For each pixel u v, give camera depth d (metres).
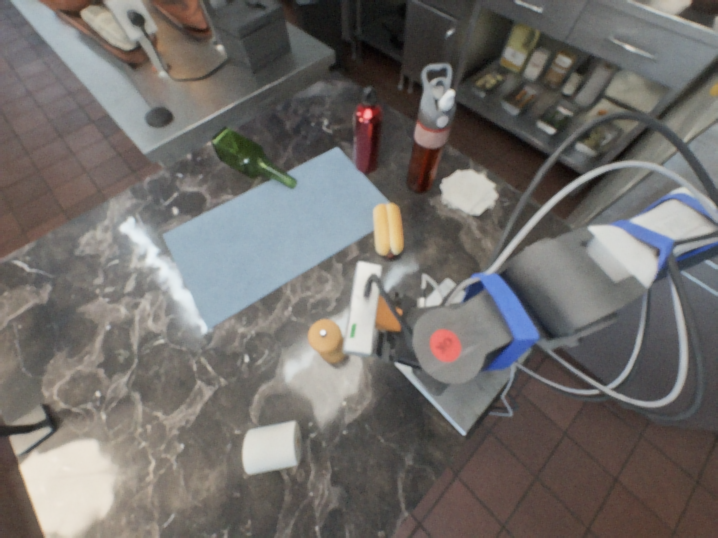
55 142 2.100
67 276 0.626
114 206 0.707
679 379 0.232
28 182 1.937
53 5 1.078
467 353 0.193
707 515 1.156
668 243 0.222
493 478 1.214
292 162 0.766
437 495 1.190
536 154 2.015
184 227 0.676
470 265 0.631
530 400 1.343
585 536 1.133
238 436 0.493
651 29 1.162
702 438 1.271
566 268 0.208
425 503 1.179
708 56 1.102
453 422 0.490
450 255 0.642
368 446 0.486
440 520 1.155
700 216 0.265
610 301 0.196
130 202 0.712
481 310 0.188
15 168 1.992
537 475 1.219
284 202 0.706
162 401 0.518
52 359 0.551
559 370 1.398
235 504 0.453
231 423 0.502
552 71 1.930
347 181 0.733
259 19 0.862
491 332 0.183
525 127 1.843
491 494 1.191
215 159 0.773
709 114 0.645
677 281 0.221
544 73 2.085
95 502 0.455
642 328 0.323
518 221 0.680
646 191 0.675
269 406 0.513
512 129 1.854
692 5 1.102
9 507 0.928
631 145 1.997
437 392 0.501
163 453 0.483
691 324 0.219
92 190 1.903
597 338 1.111
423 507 1.174
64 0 1.071
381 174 0.746
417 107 2.241
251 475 0.469
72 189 1.908
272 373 0.537
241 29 0.840
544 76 1.998
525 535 1.134
